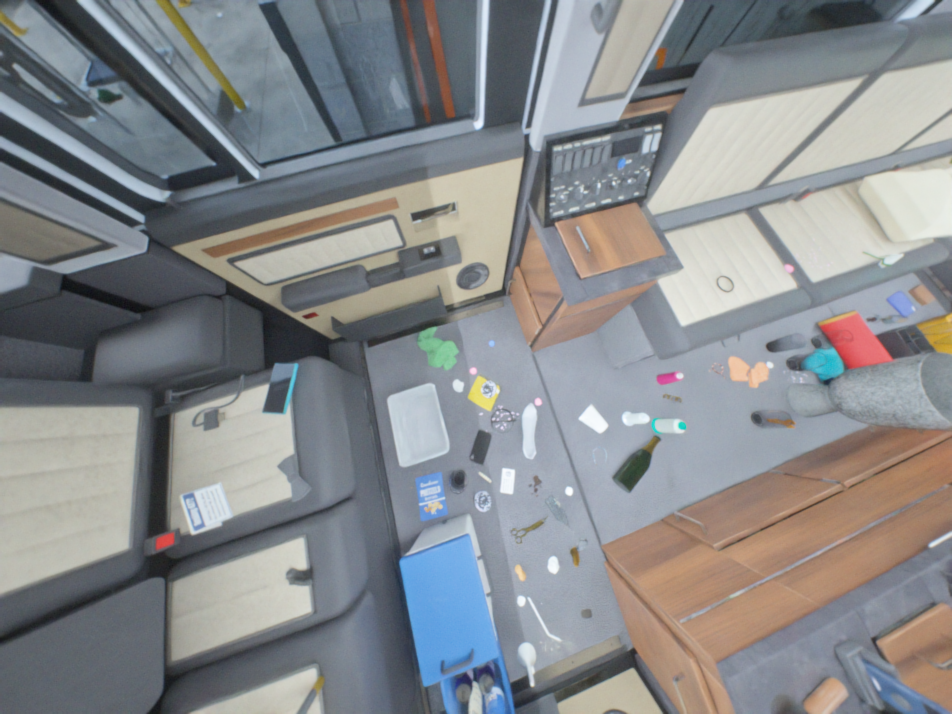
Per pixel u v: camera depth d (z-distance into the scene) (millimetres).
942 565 437
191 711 436
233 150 416
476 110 495
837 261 768
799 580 518
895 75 554
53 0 246
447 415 996
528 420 985
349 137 472
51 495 395
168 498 534
